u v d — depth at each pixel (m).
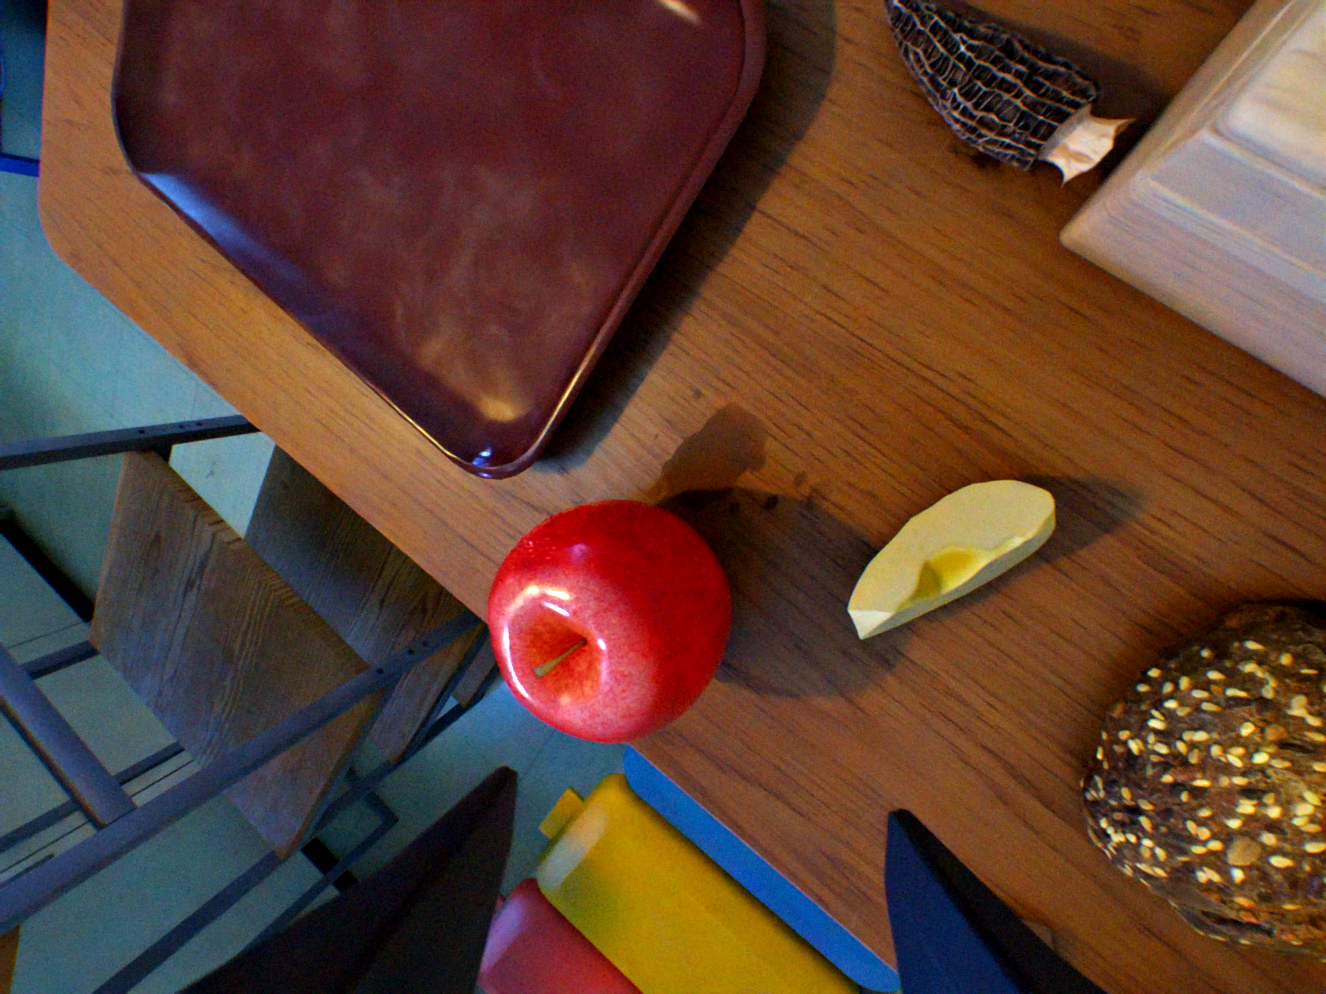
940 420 0.206
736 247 0.220
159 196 0.309
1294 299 0.116
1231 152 0.083
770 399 0.228
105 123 0.346
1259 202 0.090
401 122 0.259
